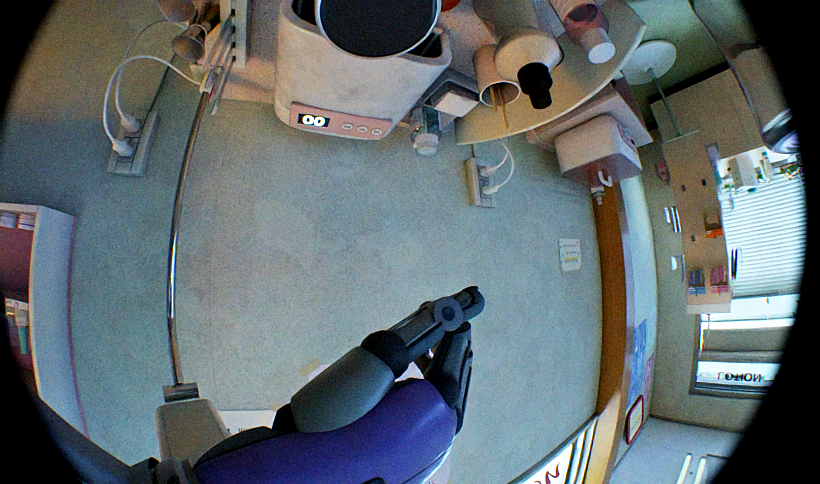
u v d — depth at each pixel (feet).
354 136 1.319
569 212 2.602
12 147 0.512
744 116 1.875
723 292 1.694
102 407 0.636
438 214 1.769
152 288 0.949
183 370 0.932
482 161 1.966
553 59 0.602
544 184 2.451
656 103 3.559
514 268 2.010
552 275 2.244
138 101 1.016
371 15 0.345
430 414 0.245
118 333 0.804
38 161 0.641
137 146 0.951
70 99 0.766
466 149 2.018
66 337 0.605
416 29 0.385
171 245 0.845
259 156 1.325
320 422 0.212
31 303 0.425
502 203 2.083
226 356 1.054
